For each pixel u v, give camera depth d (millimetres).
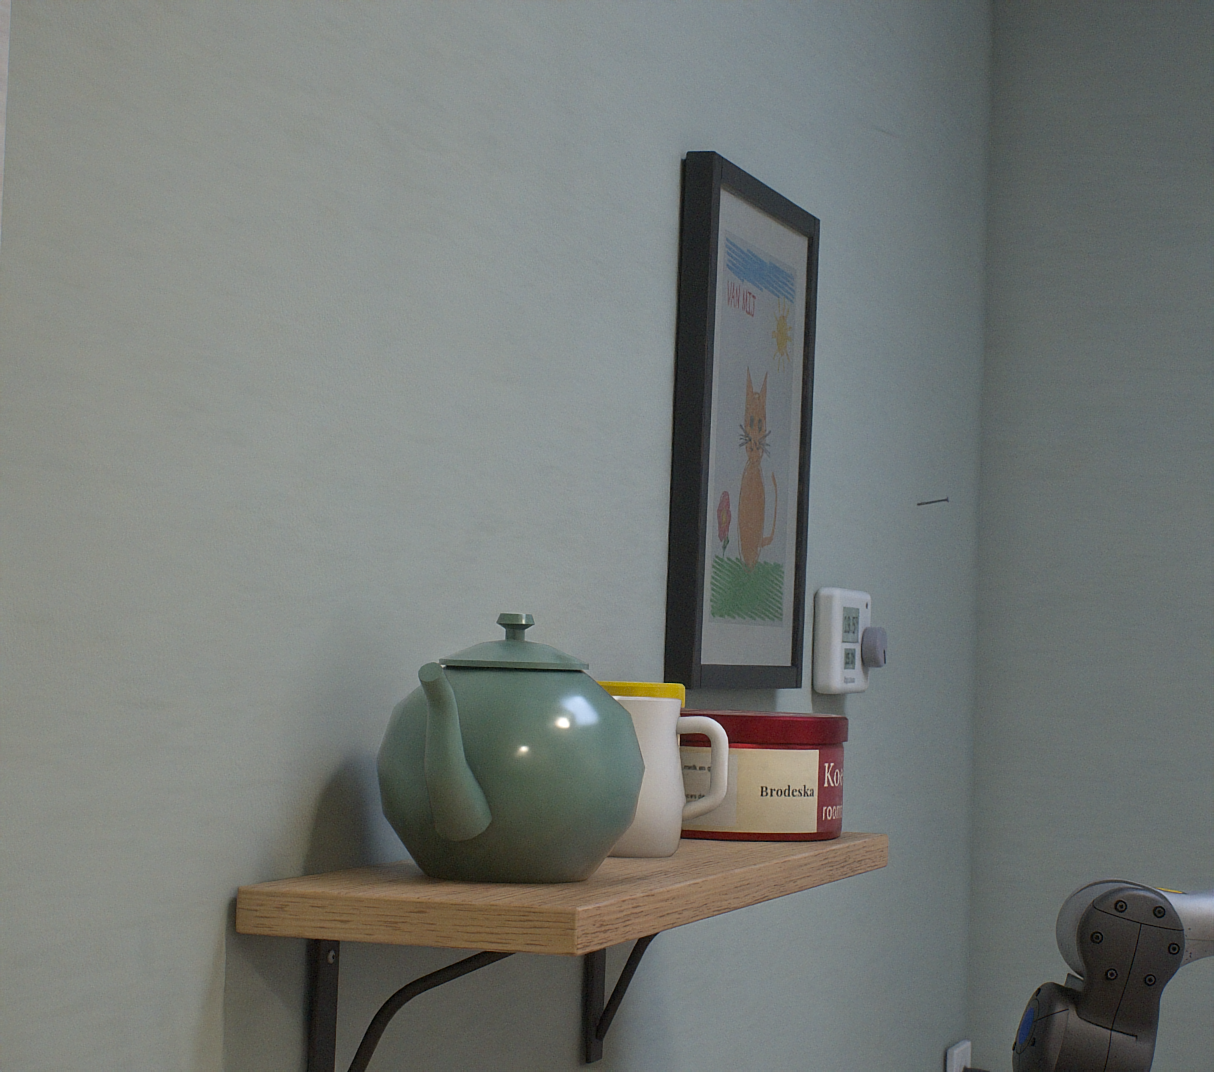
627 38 1798
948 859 2841
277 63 1300
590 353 1737
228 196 1253
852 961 2442
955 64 2812
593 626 1751
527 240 1626
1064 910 1680
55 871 1116
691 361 1902
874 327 2485
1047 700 2939
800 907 2263
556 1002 1696
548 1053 1683
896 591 2588
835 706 2367
